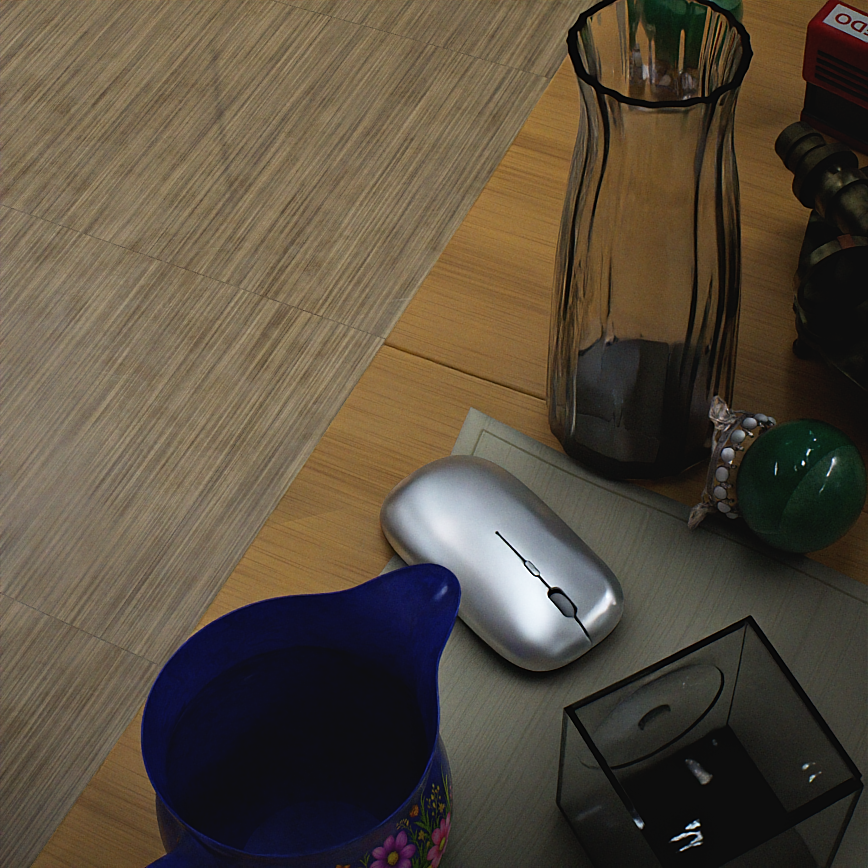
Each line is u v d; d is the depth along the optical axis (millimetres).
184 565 1839
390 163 2186
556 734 684
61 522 1896
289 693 651
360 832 663
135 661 1769
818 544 694
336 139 2226
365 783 667
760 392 782
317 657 629
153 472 1924
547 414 791
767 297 817
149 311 2078
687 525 734
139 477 1922
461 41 2318
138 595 1822
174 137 2267
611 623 699
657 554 733
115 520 1888
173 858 567
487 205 881
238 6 2422
